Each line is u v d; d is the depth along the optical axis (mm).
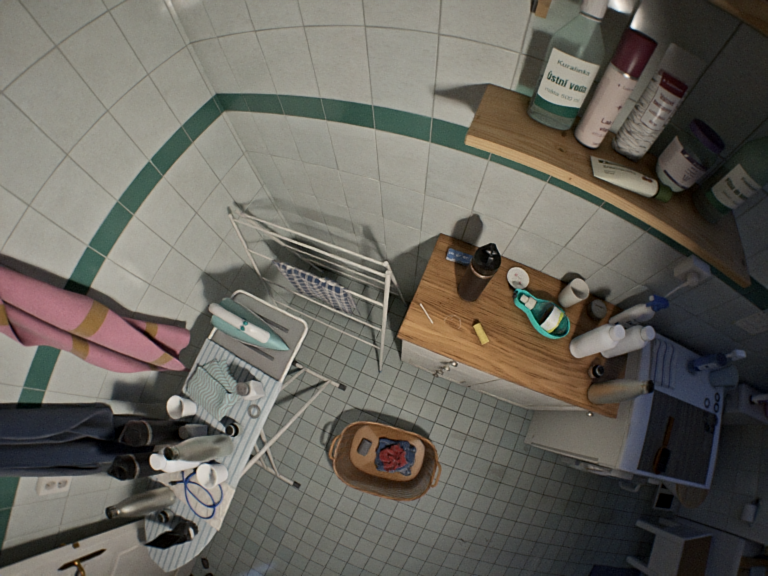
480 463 1406
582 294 800
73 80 308
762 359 545
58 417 433
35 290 335
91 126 404
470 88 471
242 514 1319
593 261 735
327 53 501
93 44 302
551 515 1235
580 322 833
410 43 426
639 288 711
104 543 498
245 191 1074
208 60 585
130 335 606
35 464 321
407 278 1473
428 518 1303
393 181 843
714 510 784
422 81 499
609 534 1114
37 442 356
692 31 169
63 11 209
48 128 307
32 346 399
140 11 347
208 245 993
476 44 380
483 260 672
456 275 917
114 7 291
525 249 852
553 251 793
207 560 1161
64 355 502
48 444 389
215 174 888
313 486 1397
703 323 638
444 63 442
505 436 1453
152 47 437
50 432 385
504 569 1128
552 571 1077
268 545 1244
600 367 722
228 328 795
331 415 1555
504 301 876
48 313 369
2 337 317
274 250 1449
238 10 421
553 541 1162
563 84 308
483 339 812
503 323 850
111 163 503
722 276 461
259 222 1244
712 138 224
